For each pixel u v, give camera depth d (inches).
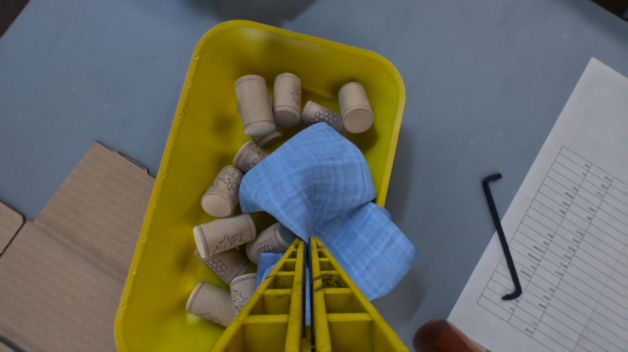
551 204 9.18
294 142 7.20
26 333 8.23
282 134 8.37
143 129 8.93
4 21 40.06
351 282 3.56
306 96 9.02
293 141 7.28
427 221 9.01
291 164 6.55
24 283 8.33
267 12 9.37
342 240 7.44
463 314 8.80
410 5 9.57
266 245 7.32
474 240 9.01
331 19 9.43
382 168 7.48
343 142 7.20
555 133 9.37
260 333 2.63
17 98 8.87
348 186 6.90
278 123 8.14
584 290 8.99
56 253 8.43
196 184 8.02
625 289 9.04
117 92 8.99
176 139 7.24
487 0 9.68
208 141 8.07
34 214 8.61
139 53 9.12
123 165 8.70
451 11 9.60
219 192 6.98
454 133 9.27
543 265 9.01
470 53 9.51
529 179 9.22
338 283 3.91
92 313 8.33
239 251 8.47
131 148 8.87
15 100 8.86
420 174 9.12
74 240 8.49
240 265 7.66
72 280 8.38
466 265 8.94
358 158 7.11
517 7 9.70
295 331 2.44
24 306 8.28
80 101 8.93
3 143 8.74
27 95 8.89
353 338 2.66
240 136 8.80
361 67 7.97
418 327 8.73
